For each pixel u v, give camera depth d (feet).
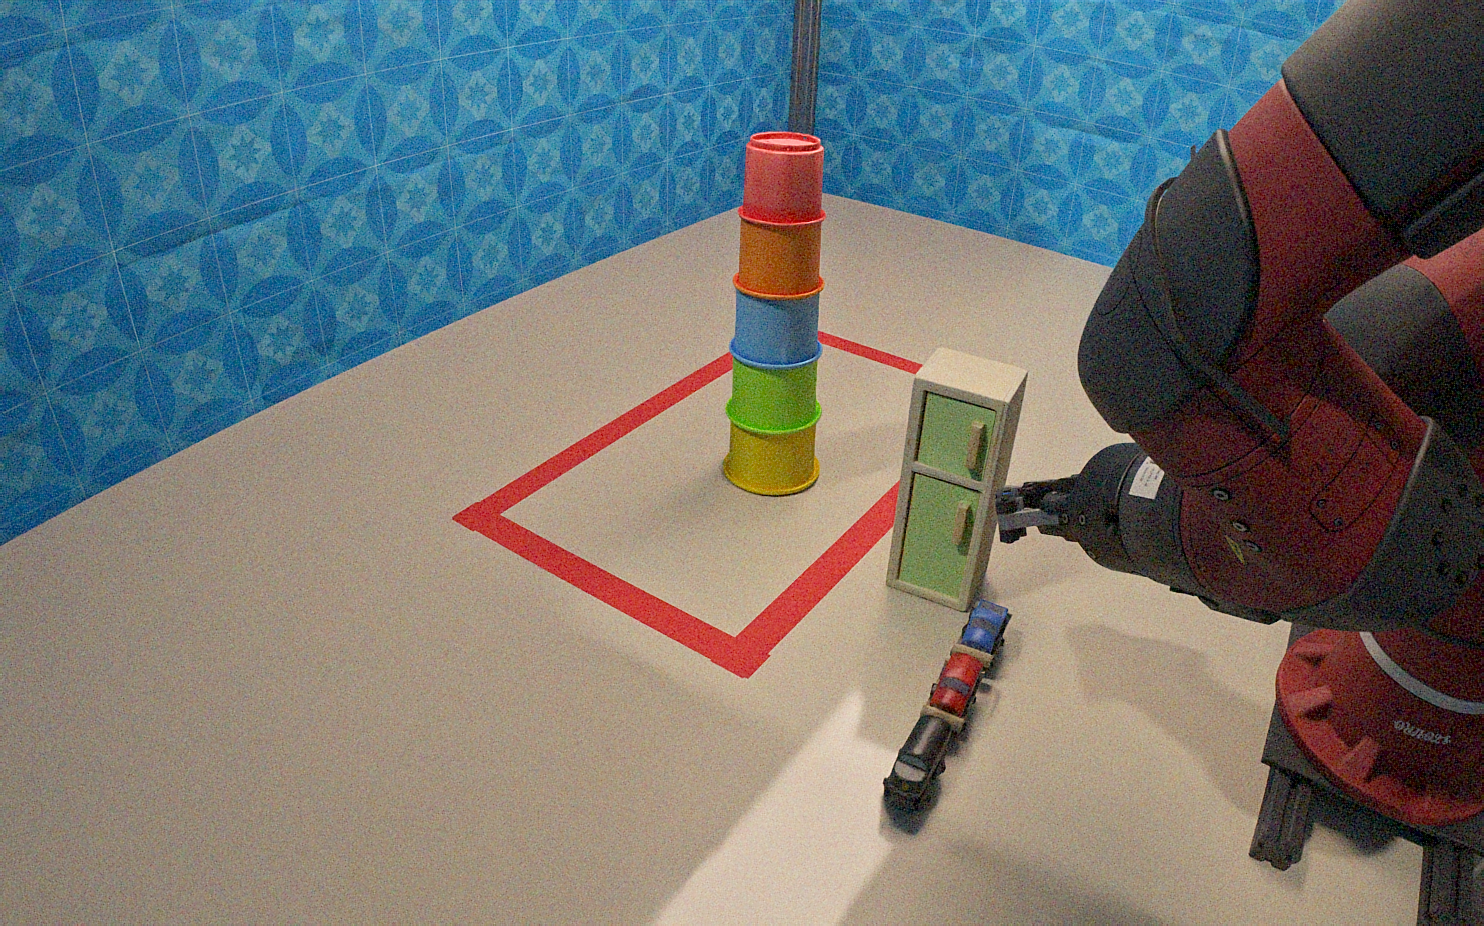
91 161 2.422
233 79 2.737
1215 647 2.449
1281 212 0.760
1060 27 4.622
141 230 2.664
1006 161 5.196
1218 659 2.407
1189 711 2.242
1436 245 0.708
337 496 2.895
